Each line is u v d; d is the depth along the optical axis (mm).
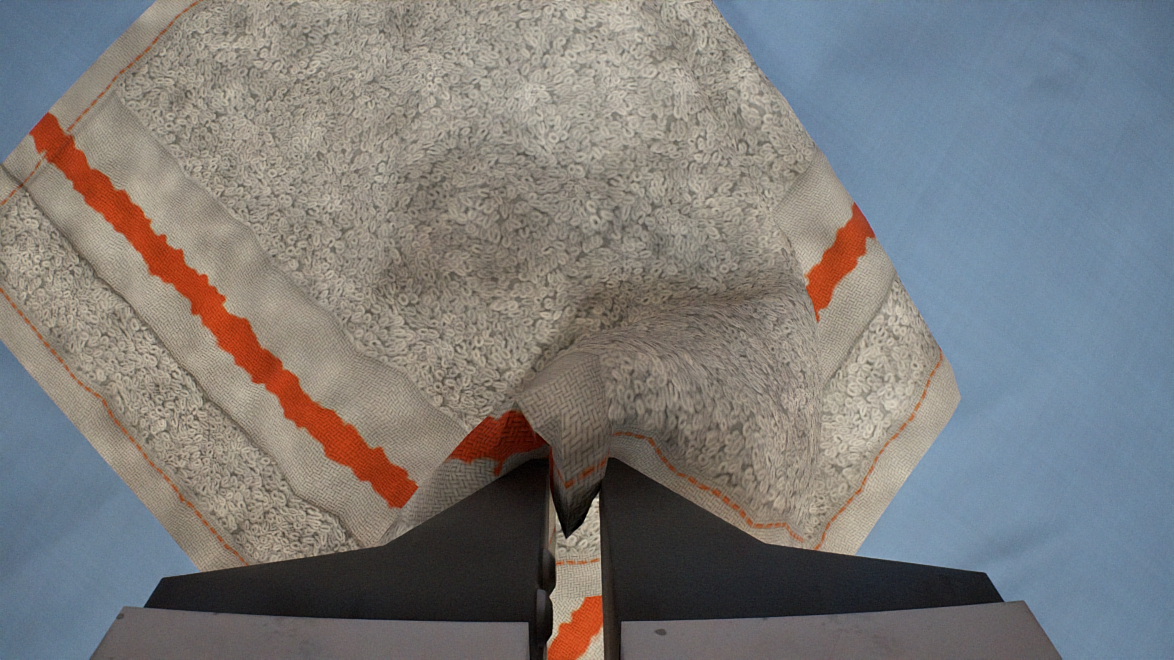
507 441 125
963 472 216
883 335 205
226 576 85
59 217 205
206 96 211
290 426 194
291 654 71
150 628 73
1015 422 219
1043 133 229
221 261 206
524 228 199
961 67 229
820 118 224
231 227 207
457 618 80
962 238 223
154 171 208
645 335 149
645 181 200
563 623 202
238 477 195
